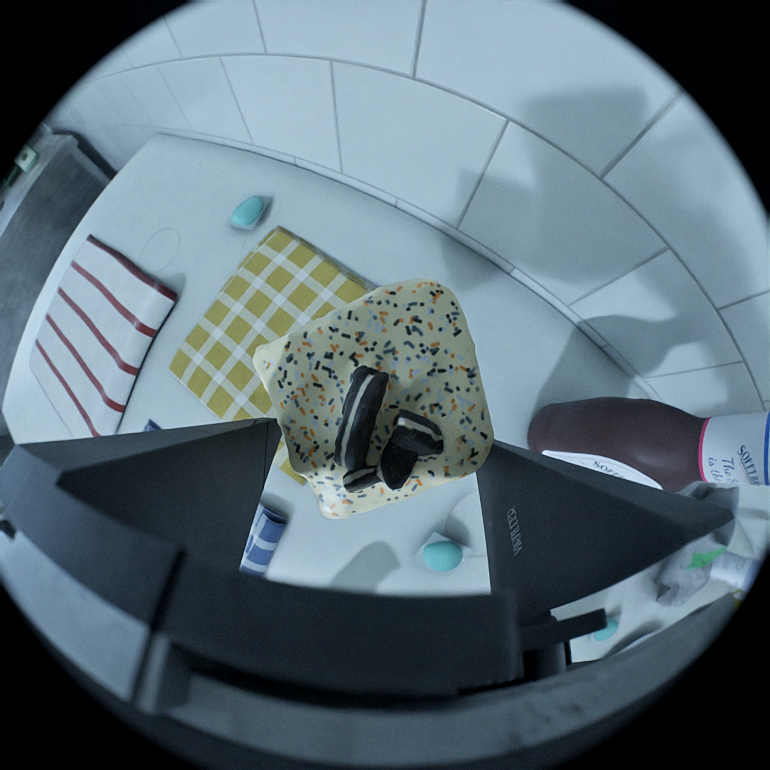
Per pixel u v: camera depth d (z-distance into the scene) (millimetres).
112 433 254
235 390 268
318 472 103
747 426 66
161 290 258
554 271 247
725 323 124
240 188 297
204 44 123
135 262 284
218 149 305
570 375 284
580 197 155
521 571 63
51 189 391
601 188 136
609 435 155
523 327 287
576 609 254
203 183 297
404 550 261
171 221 290
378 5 78
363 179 281
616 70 55
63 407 255
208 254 286
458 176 212
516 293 291
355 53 125
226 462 72
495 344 284
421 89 142
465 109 143
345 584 255
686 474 107
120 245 286
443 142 184
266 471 105
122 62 128
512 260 274
